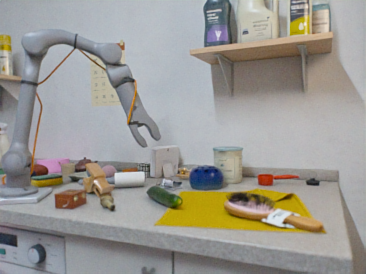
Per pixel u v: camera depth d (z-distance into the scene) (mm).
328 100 1134
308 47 1036
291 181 1138
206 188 1011
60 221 746
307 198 883
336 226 644
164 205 836
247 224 664
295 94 1179
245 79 1254
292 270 533
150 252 679
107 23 1515
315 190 983
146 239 650
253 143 1252
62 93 1652
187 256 643
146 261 684
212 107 1316
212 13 1150
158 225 670
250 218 683
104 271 733
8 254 893
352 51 1096
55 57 1661
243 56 1158
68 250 777
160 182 1087
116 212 778
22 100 927
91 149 1590
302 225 619
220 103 1301
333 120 1130
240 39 1125
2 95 1844
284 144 1204
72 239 769
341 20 1105
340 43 1110
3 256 902
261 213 676
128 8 1462
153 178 1256
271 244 556
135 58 1459
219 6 1140
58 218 749
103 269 734
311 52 1112
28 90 930
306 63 1151
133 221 703
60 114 1665
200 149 1347
